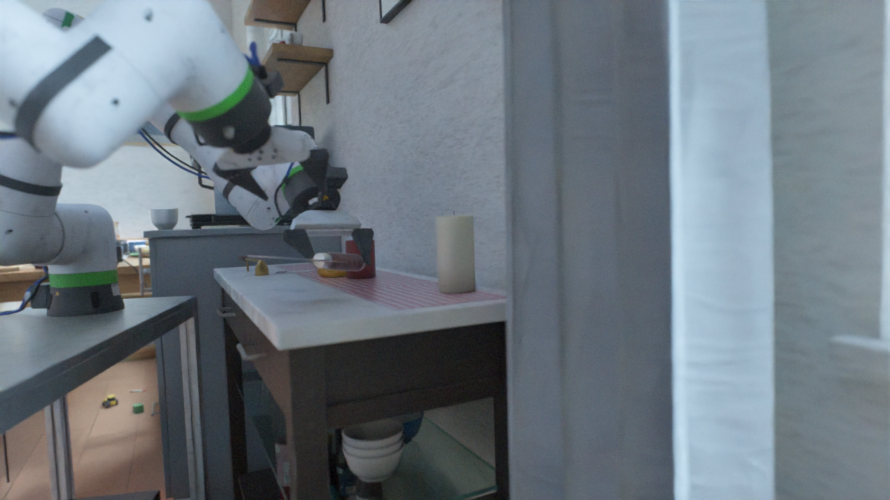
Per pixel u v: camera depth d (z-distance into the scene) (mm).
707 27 428
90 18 538
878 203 462
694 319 444
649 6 482
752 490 442
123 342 1037
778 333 546
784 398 544
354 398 759
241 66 641
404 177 1382
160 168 4194
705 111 432
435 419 1296
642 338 501
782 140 532
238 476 1654
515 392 662
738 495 443
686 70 432
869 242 470
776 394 551
